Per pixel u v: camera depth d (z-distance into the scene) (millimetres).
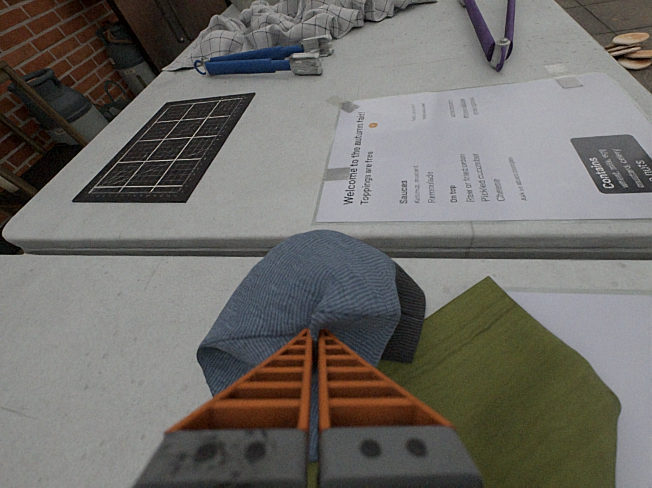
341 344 115
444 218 230
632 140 240
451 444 64
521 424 128
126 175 363
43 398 204
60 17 1759
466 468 58
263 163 326
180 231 283
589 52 333
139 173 360
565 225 206
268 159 329
